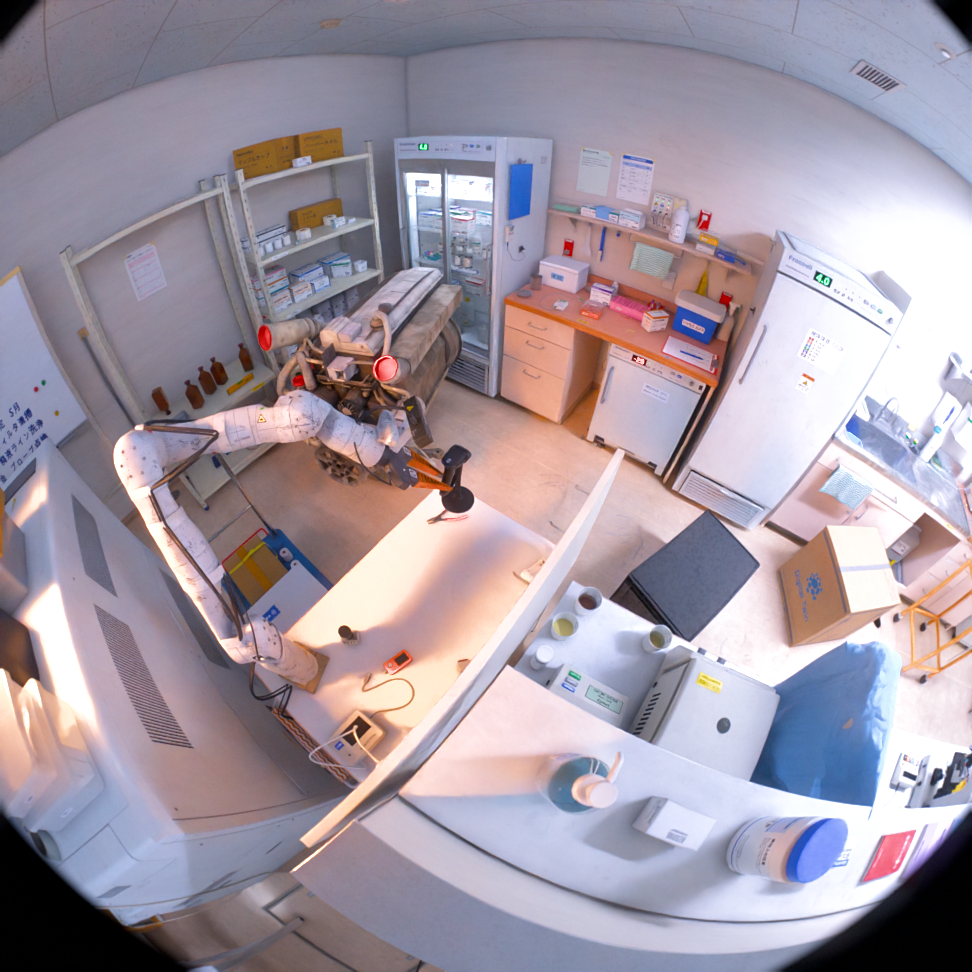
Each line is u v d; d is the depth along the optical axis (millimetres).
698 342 1927
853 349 1072
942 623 1094
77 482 759
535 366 2380
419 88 2132
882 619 1349
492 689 444
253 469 2282
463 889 153
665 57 1219
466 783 343
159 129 1060
